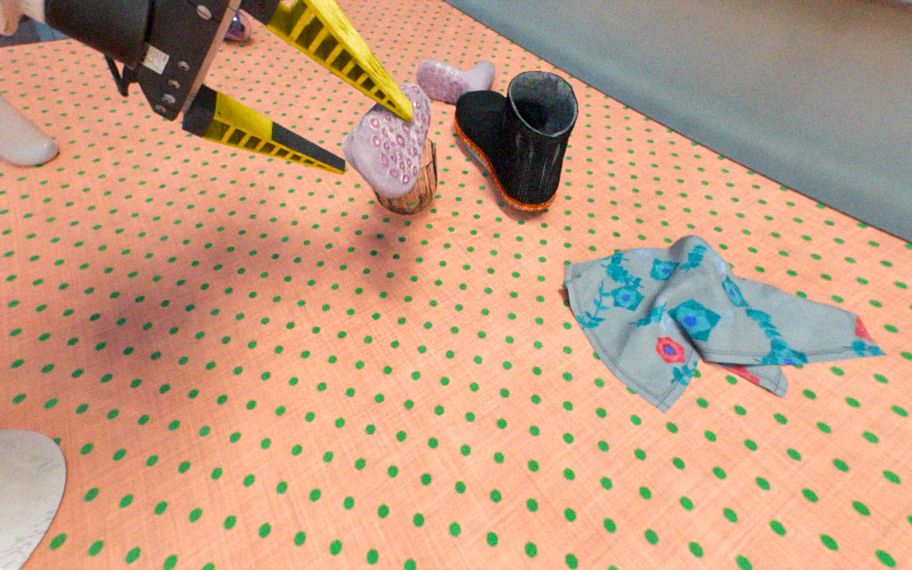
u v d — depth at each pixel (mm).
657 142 557
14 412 347
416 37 765
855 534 291
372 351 373
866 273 419
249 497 303
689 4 585
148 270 434
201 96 261
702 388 349
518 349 372
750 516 294
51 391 356
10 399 353
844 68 497
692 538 286
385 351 372
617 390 348
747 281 412
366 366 364
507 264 434
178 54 213
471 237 458
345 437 327
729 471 311
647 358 358
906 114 478
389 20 809
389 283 420
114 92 646
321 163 322
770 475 310
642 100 695
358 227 471
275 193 508
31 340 386
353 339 381
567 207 486
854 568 280
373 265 435
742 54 561
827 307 383
